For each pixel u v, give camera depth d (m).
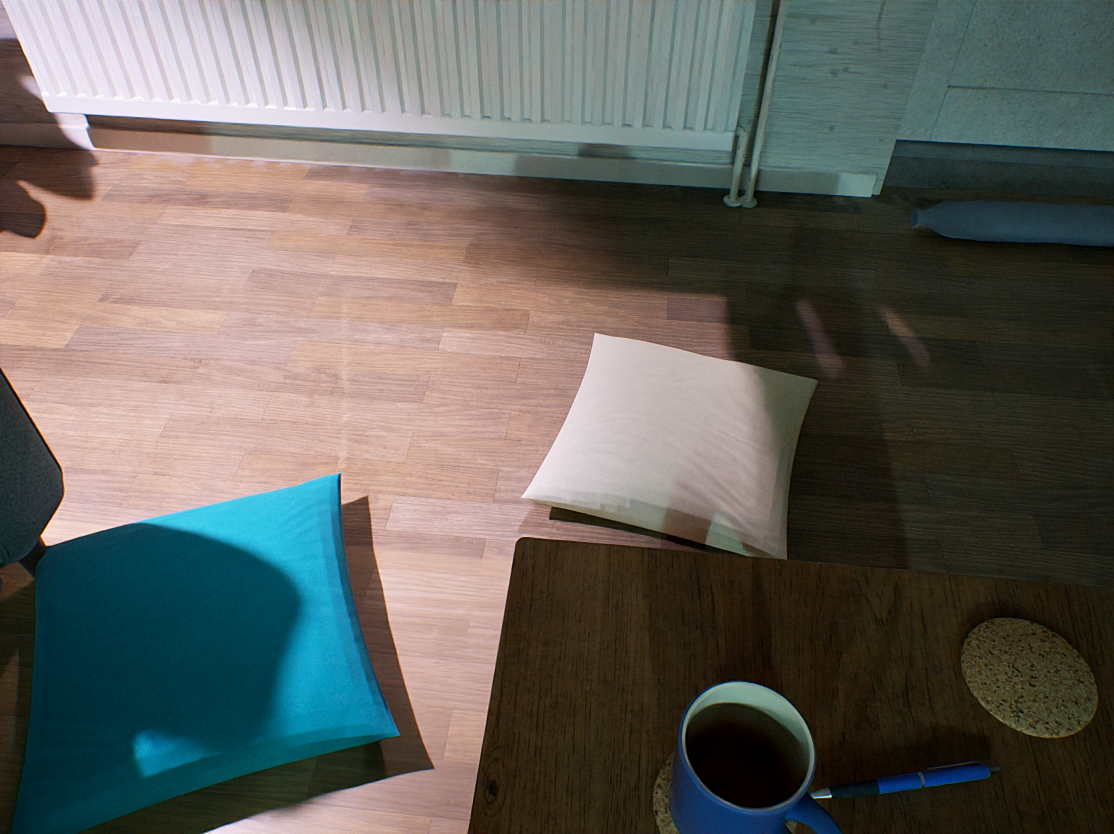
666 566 0.737
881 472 1.374
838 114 1.801
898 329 1.610
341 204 1.879
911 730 0.640
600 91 1.702
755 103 1.802
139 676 1.007
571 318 1.625
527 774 0.616
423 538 1.281
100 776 0.953
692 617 0.703
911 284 1.702
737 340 1.586
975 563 1.257
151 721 0.978
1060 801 0.606
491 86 1.717
